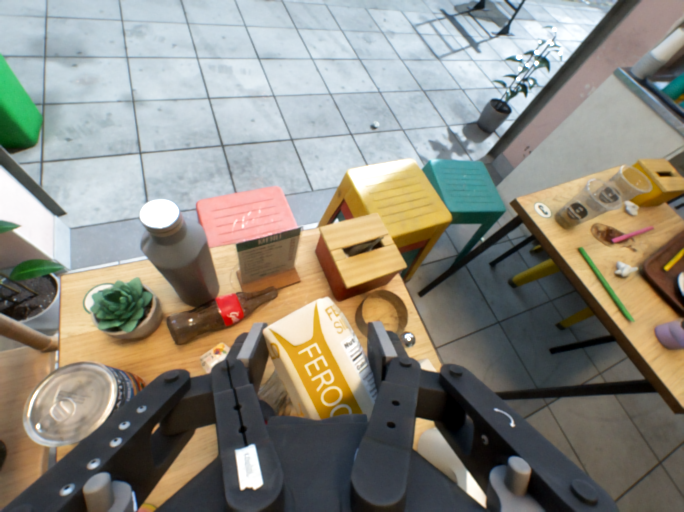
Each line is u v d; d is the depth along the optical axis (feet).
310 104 6.397
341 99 6.712
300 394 0.445
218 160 5.166
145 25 6.431
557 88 5.427
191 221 1.270
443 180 3.981
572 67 5.148
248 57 6.696
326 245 1.747
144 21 6.502
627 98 4.103
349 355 0.459
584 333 5.140
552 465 0.247
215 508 0.212
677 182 2.942
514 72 9.234
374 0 9.448
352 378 0.445
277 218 3.138
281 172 5.349
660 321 2.421
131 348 1.529
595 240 2.714
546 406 4.372
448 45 9.101
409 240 3.088
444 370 0.375
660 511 4.027
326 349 0.450
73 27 5.920
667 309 2.502
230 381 0.345
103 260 3.977
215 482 0.230
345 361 0.449
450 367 0.373
